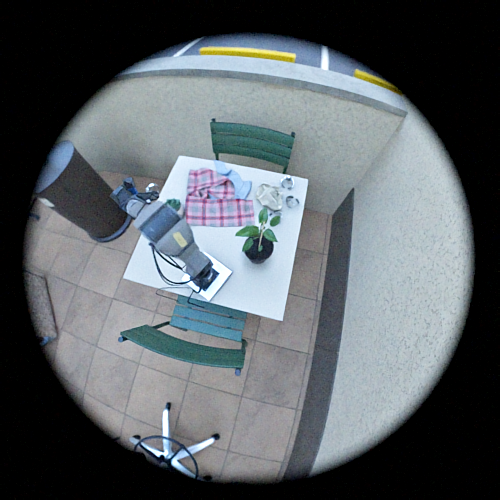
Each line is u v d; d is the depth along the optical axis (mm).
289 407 1287
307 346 1418
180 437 1216
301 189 953
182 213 873
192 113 1129
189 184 946
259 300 786
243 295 793
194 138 1319
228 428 1243
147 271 824
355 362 854
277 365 1378
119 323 1464
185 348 750
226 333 1030
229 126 1013
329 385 1009
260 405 1293
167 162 1626
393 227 813
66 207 1180
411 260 658
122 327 1455
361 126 950
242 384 1339
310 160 1267
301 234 1699
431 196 600
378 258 887
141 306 1508
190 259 486
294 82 827
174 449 1157
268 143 1049
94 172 1292
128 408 1269
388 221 862
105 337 1428
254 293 795
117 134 1403
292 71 835
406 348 575
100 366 1357
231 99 997
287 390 1324
